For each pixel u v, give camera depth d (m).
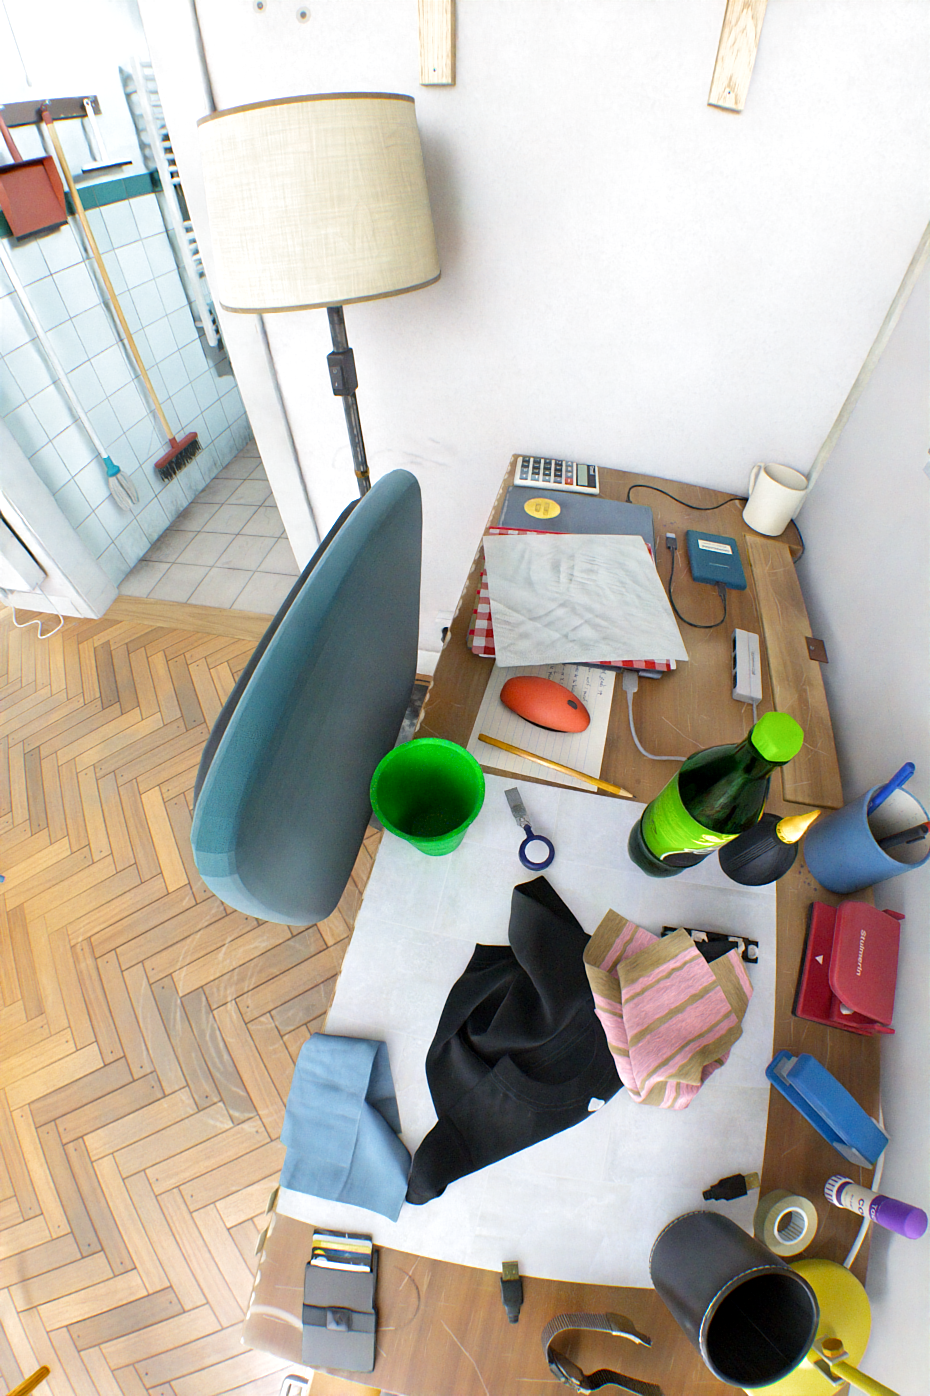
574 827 0.451
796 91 0.294
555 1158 0.305
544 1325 0.236
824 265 0.447
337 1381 0.271
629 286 0.543
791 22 0.237
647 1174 0.297
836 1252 0.250
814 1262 0.241
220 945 1.031
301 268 0.370
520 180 0.450
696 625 0.585
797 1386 0.182
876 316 0.475
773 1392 0.183
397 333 0.660
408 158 0.335
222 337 1.665
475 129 0.403
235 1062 0.897
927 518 0.427
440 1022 0.336
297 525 1.035
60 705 1.365
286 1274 0.249
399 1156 0.295
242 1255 0.680
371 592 0.356
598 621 0.553
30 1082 0.805
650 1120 0.319
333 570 0.317
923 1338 0.173
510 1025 0.337
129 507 1.557
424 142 0.421
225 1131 0.817
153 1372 0.509
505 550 0.614
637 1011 0.346
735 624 0.595
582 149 0.406
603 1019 0.349
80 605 1.497
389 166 0.326
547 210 0.478
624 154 0.402
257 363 0.712
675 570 0.644
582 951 0.386
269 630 0.310
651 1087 0.308
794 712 0.526
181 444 1.712
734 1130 0.311
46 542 1.257
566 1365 0.207
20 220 0.770
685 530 0.695
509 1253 0.266
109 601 1.589
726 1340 0.190
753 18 0.238
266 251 0.354
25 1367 0.450
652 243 0.487
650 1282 0.251
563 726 0.490
